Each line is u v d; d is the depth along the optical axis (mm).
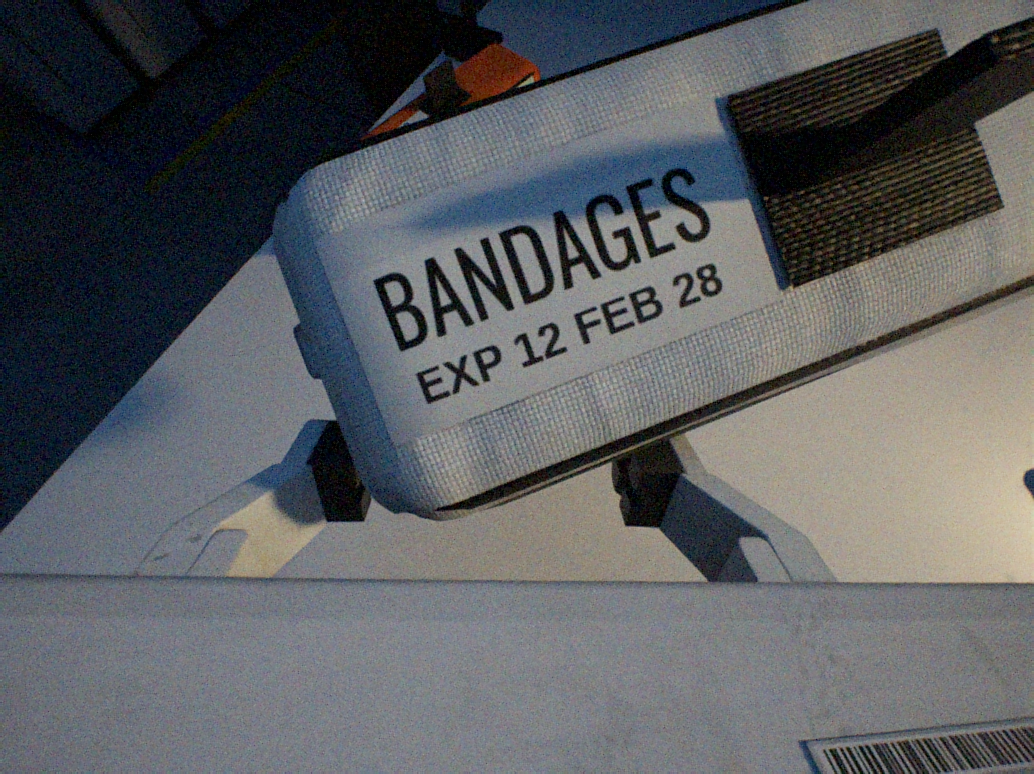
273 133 1626
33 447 1241
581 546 362
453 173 66
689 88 68
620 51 571
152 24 1650
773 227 68
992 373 386
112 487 411
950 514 349
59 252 1498
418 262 65
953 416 376
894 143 57
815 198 68
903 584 63
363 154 68
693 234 68
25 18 1398
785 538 77
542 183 66
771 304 70
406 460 68
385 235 65
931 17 72
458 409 67
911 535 346
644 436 74
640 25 587
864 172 69
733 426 387
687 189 67
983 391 381
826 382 395
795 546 75
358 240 65
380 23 1243
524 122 67
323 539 379
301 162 1561
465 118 69
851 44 70
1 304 1437
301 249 68
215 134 1648
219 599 54
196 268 1426
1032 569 331
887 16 71
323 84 1704
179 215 1516
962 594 61
